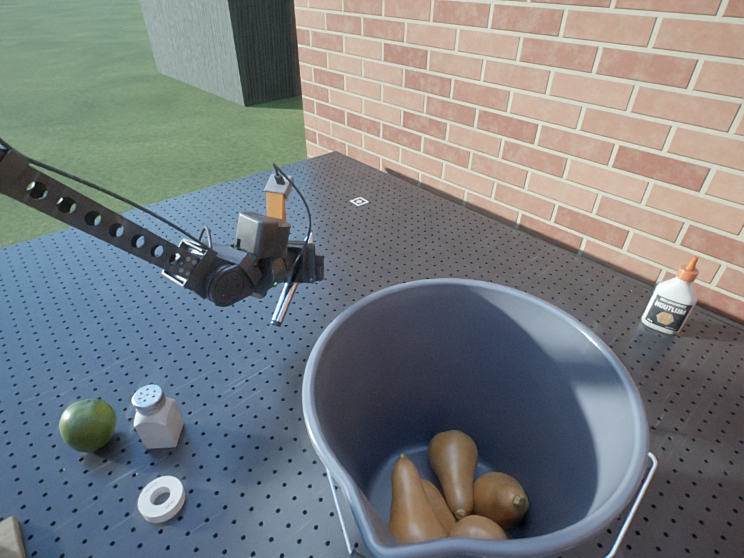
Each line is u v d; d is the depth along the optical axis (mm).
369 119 1621
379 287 969
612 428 404
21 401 714
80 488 597
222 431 672
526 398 546
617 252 1133
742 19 788
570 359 477
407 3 1299
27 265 1031
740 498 595
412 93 1422
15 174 367
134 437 662
